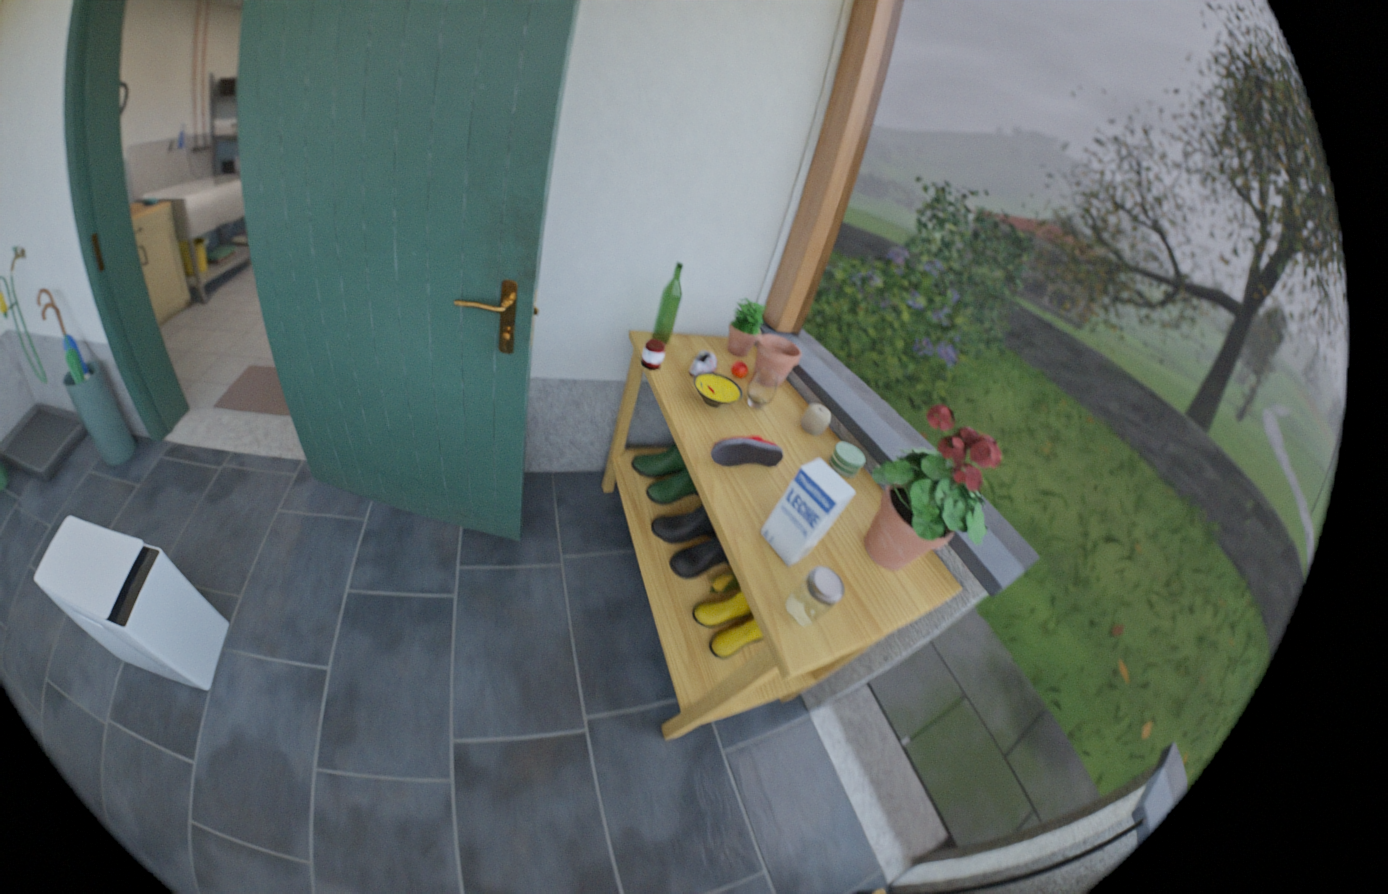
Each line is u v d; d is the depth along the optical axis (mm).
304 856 306
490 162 804
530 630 1121
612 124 1126
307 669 773
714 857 555
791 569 654
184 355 1700
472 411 1124
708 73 1101
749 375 1304
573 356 1505
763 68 1122
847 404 1094
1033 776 548
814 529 609
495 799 639
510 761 743
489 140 782
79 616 309
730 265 1466
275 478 1310
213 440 1328
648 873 512
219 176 2523
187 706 477
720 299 1531
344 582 1066
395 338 1023
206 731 454
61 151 527
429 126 767
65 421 891
